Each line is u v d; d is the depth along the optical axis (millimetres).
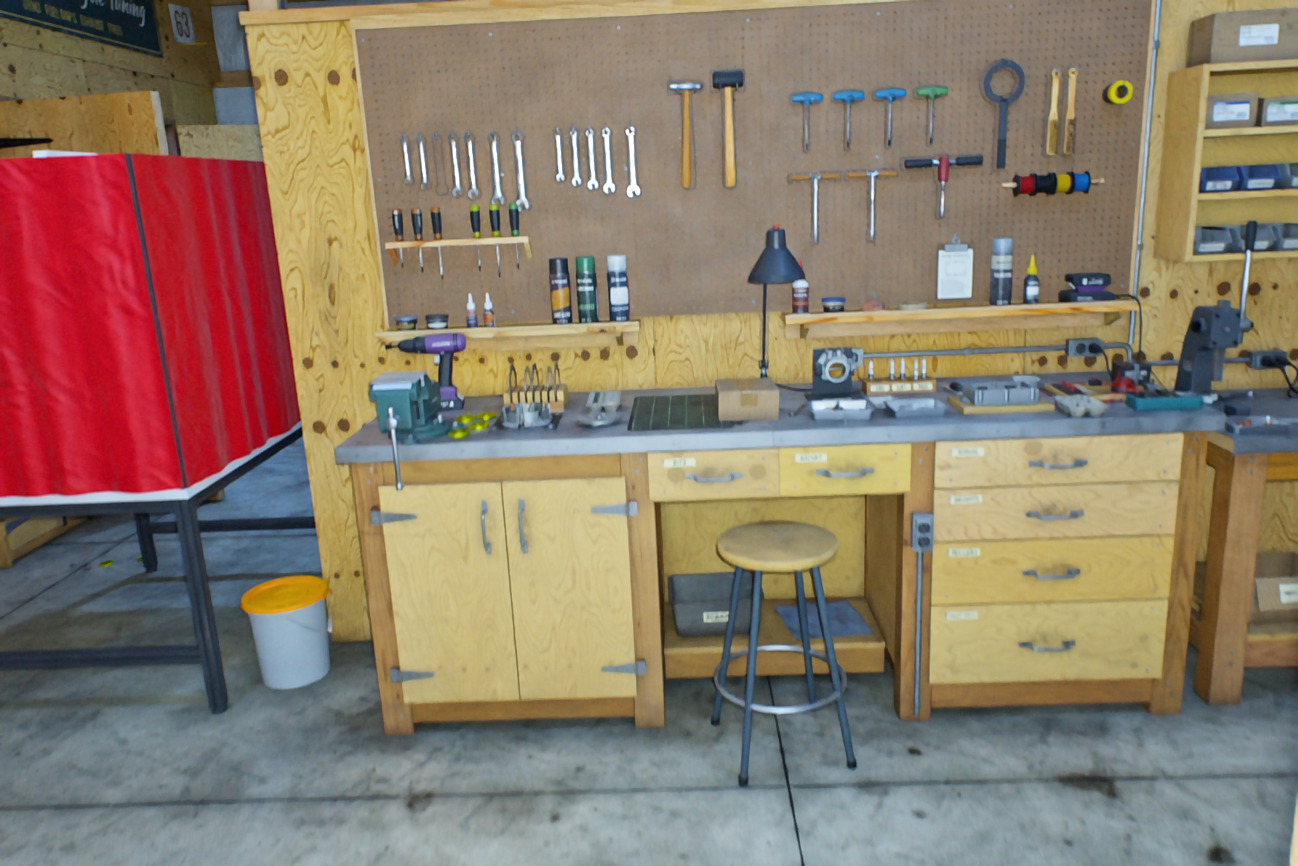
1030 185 2934
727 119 2932
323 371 3226
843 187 3017
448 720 2845
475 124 2994
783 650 2995
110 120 4774
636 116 2978
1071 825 2335
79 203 2615
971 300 3095
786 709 2499
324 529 3366
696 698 2990
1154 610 2686
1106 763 2572
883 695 2958
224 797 2602
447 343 2979
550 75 2953
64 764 2796
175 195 2806
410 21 2918
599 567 2691
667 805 2479
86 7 5759
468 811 2492
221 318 3053
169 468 2818
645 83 2953
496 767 2678
